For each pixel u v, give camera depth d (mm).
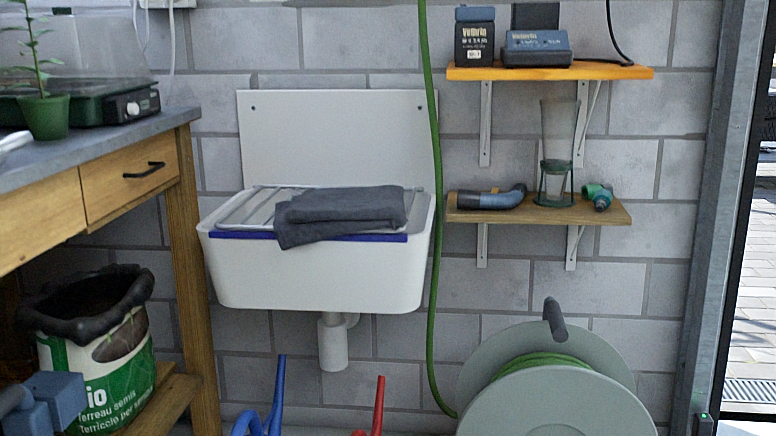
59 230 1011
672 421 1591
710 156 1397
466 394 1411
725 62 1309
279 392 1552
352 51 1438
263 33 1449
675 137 1412
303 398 1716
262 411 1743
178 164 1430
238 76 1485
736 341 2148
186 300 1528
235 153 1540
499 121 1445
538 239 1514
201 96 1509
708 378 1452
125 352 1358
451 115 1454
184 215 1464
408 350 1638
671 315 1530
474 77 1189
